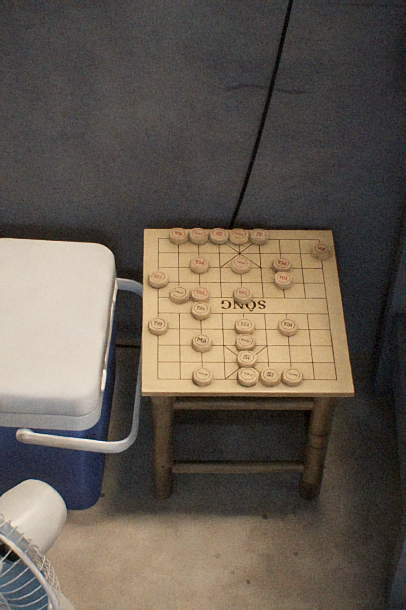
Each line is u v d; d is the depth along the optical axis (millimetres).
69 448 1978
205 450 2230
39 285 2057
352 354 2400
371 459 2228
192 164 2076
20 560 1769
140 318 2359
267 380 1891
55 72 1954
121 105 1994
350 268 2234
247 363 1913
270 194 2115
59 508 1792
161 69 1939
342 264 2228
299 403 1983
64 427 1955
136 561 2068
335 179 2084
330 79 1937
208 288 2039
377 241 2183
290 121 2000
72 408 1921
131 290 2230
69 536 2098
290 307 2015
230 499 2159
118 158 2074
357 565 2077
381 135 2012
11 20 1889
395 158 2045
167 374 1909
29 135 2049
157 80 1955
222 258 2089
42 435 1959
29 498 1770
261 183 2098
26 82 1971
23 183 2126
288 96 1965
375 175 2074
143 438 2245
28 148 2069
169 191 2122
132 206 2151
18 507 1758
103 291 2053
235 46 1902
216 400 1979
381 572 2069
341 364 1934
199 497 2160
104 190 2128
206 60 1923
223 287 2042
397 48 1890
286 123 2004
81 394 1907
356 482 2193
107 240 2214
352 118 1990
